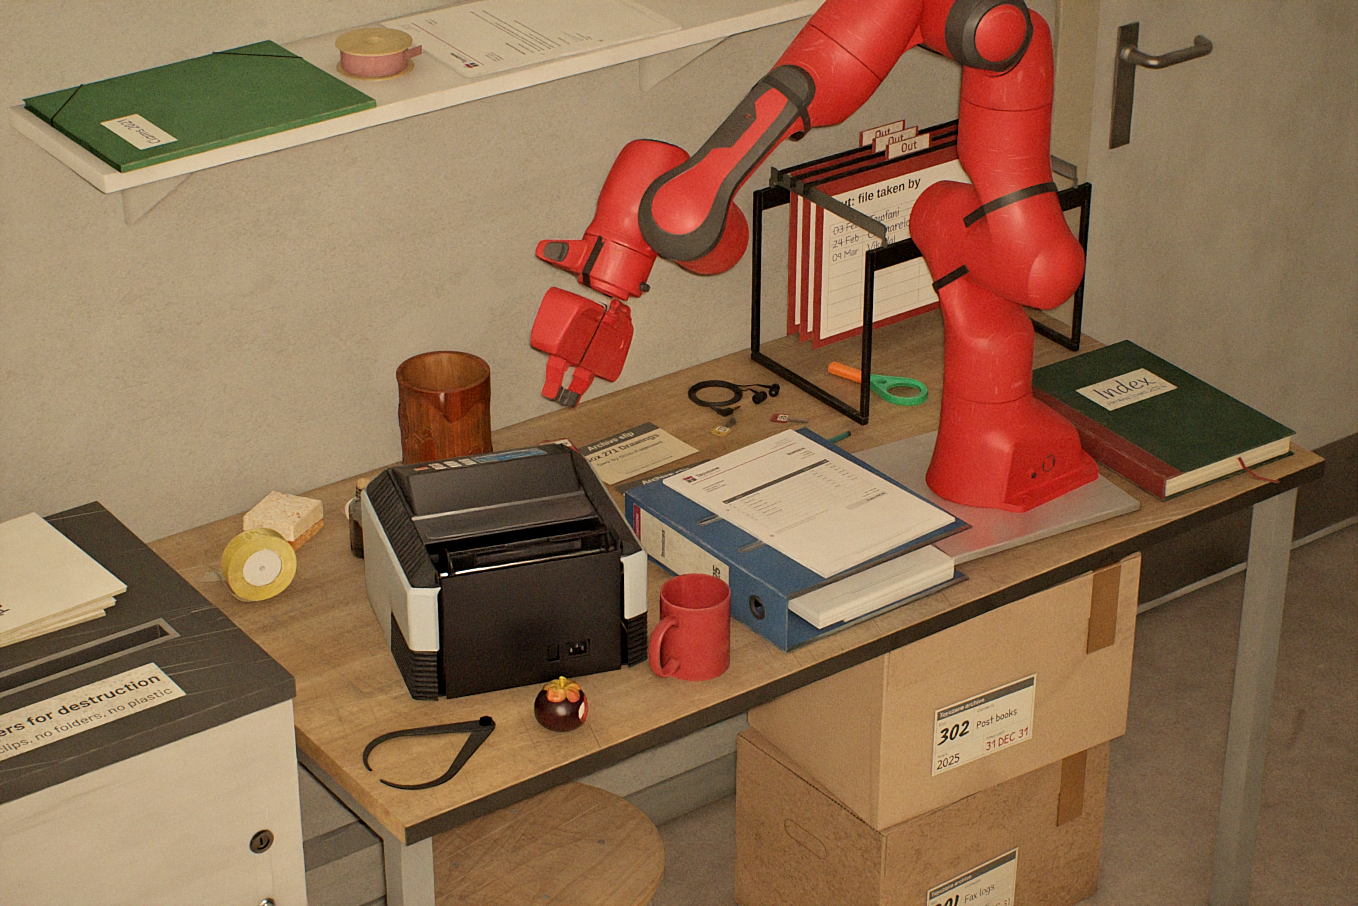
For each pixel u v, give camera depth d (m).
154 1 3.343
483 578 3.243
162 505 3.629
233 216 3.522
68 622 3.123
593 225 3.373
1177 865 4.302
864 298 3.806
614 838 3.584
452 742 3.234
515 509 3.366
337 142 3.569
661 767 4.359
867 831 3.894
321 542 3.619
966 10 3.297
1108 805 4.435
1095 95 4.339
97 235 3.420
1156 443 3.780
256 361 3.627
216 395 3.611
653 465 3.794
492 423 3.895
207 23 3.395
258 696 3.018
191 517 3.663
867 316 3.813
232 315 3.578
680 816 4.408
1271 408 4.900
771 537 3.474
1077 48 4.253
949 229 3.559
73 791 2.930
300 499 3.640
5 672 3.042
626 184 3.354
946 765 3.891
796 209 3.958
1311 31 4.575
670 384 3.999
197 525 3.673
